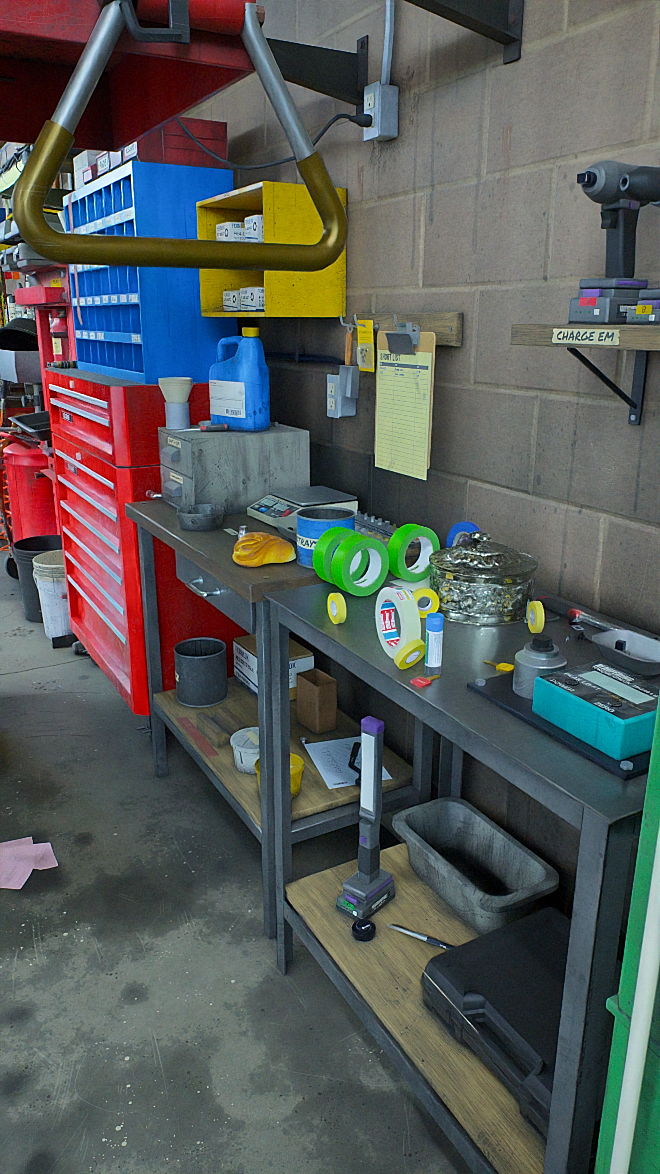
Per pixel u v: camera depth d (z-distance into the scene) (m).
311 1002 1.820
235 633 2.879
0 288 2.738
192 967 1.917
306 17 2.164
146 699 2.782
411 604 1.287
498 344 1.712
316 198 0.862
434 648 1.260
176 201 2.416
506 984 1.453
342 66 1.968
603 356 1.480
